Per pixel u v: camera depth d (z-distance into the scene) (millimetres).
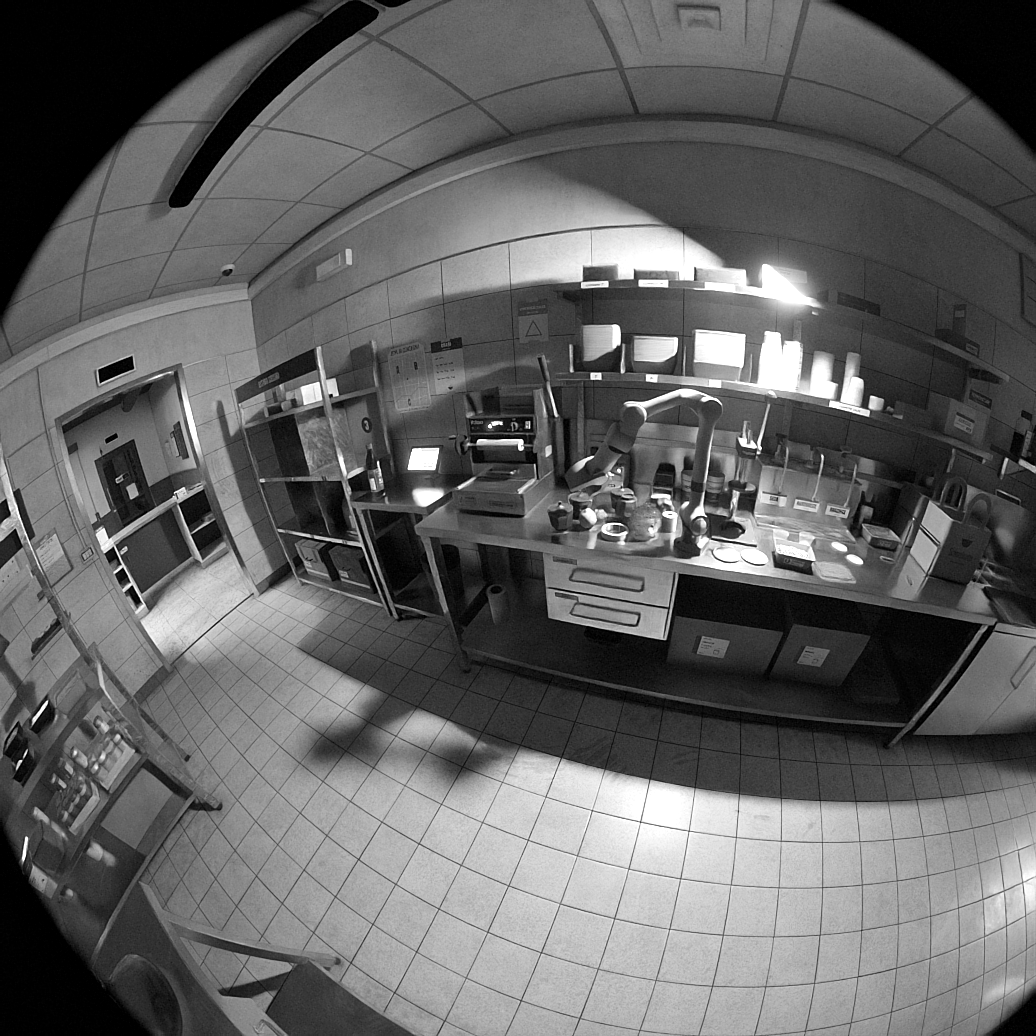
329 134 476
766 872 916
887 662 1434
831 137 453
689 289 935
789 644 1343
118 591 1153
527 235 1165
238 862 779
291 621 2195
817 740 1364
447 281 1371
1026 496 846
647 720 1583
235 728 1369
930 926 440
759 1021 425
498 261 1265
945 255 544
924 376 916
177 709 1357
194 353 1374
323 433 1849
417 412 1847
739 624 1365
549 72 418
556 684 1790
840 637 1237
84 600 859
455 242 1242
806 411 1243
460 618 2023
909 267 684
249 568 2354
